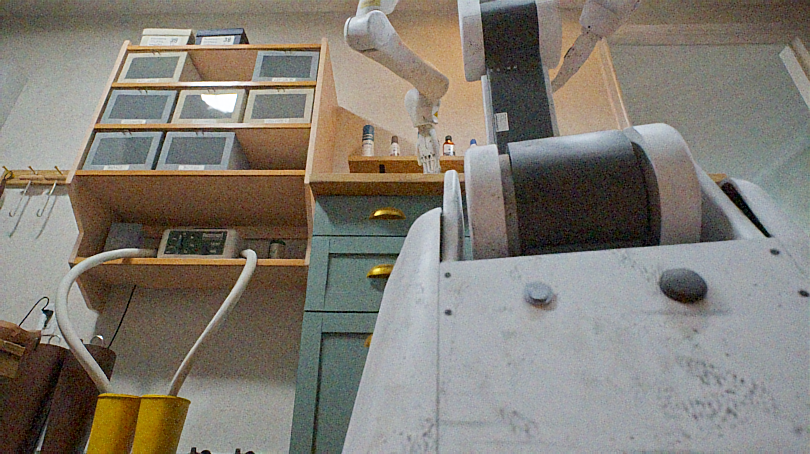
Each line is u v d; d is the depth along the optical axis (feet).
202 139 5.263
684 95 10.270
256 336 5.202
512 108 2.914
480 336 1.114
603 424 0.912
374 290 3.913
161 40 5.961
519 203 1.405
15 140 6.710
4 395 4.979
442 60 7.209
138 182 5.001
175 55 5.769
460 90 6.894
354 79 7.076
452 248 1.380
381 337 1.444
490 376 1.035
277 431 4.719
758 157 12.147
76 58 7.508
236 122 5.209
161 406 3.817
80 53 7.562
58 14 8.042
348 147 6.449
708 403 0.898
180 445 4.686
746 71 9.640
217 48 5.779
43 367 4.030
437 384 1.049
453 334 1.134
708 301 1.050
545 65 3.041
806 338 0.945
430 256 1.349
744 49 7.446
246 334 5.217
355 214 4.247
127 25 7.861
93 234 5.218
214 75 6.173
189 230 5.124
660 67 9.596
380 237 4.125
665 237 1.336
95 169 4.966
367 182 4.189
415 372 1.090
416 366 1.101
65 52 7.586
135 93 5.480
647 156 1.385
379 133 6.551
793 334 0.956
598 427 0.910
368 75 7.107
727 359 0.949
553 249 1.403
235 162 5.181
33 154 6.574
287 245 5.743
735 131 11.276
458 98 6.819
